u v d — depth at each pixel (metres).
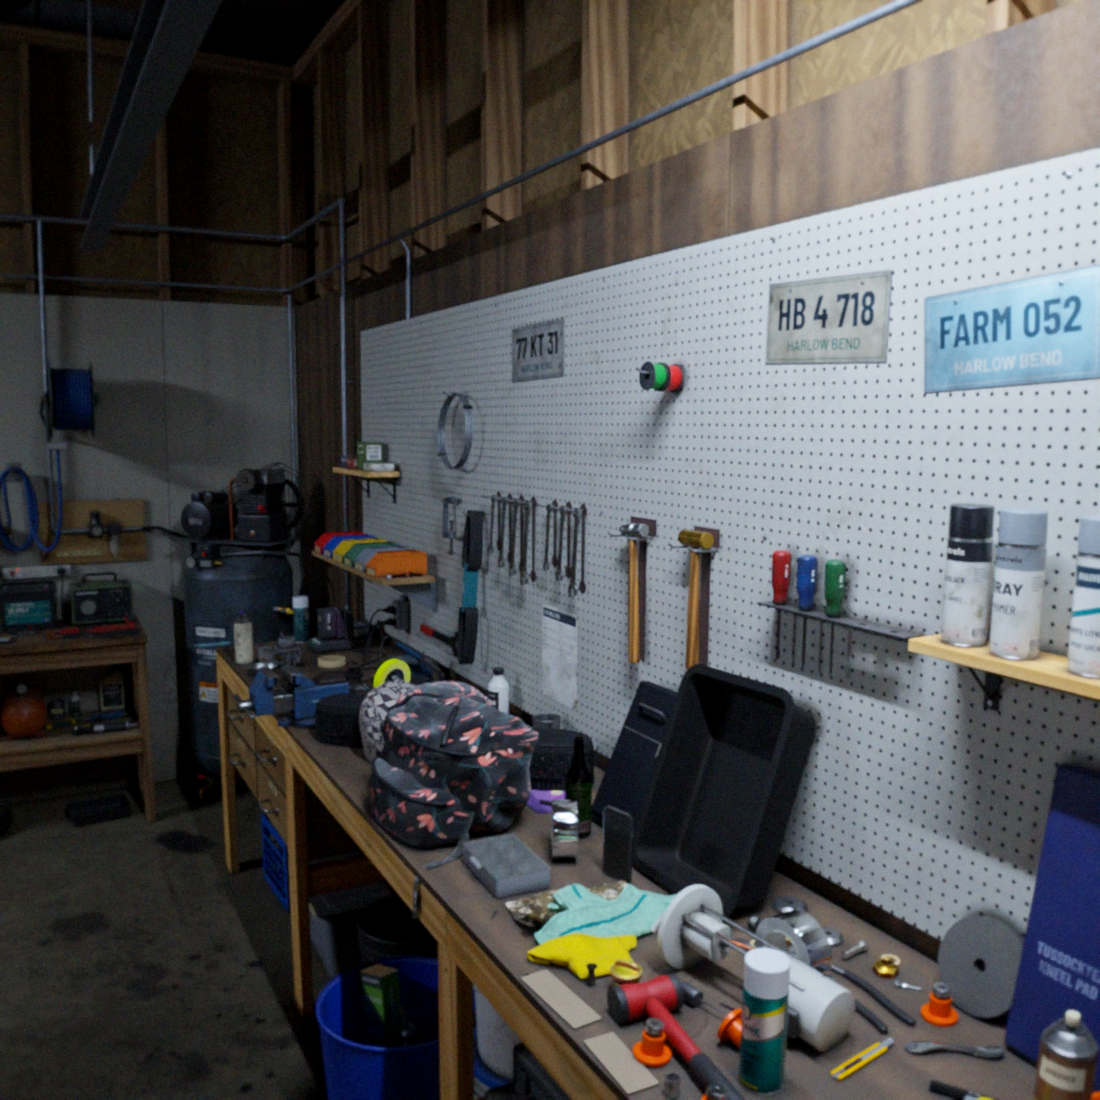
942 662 1.556
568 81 2.750
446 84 3.497
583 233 2.493
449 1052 1.869
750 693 1.935
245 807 4.673
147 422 4.739
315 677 2.952
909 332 1.575
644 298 2.229
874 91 1.634
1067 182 1.314
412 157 3.497
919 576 1.587
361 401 4.063
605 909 1.753
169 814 4.569
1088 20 1.291
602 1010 1.485
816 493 1.785
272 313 4.966
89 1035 2.866
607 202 2.386
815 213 1.776
